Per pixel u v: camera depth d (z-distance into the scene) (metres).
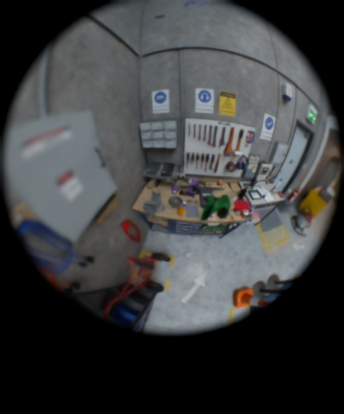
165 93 0.708
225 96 0.595
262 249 0.501
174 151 1.028
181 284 0.428
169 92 0.698
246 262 0.462
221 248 0.826
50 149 0.108
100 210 0.418
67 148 0.177
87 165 0.279
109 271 0.268
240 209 0.646
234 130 0.687
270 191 0.706
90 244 0.254
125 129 0.662
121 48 0.250
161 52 0.444
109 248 0.392
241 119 0.662
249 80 0.409
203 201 0.779
